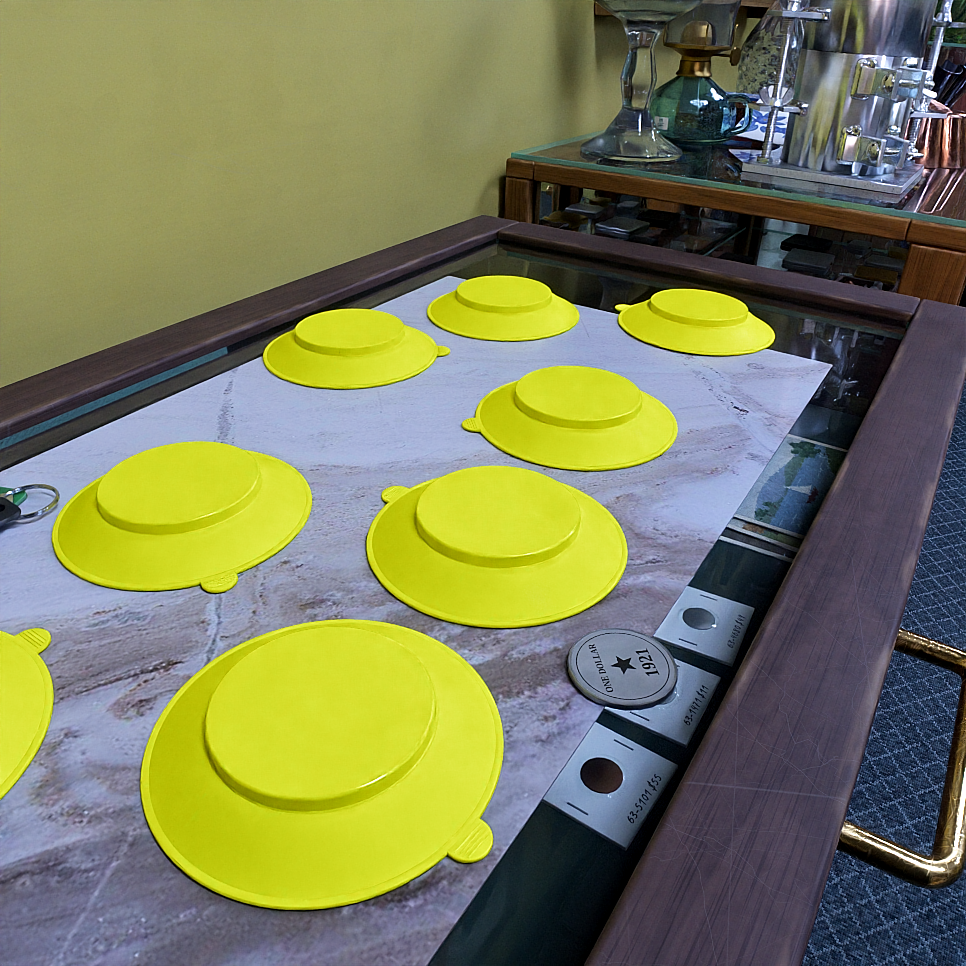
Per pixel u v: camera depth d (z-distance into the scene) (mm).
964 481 2147
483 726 248
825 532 340
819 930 1087
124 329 532
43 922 195
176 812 218
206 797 217
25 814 221
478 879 210
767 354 527
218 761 219
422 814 218
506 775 238
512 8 792
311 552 330
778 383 487
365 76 649
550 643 288
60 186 464
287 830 208
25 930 193
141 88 488
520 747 248
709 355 522
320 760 219
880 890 1139
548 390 427
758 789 228
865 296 618
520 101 856
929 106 871
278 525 336
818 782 230
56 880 205
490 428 419
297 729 228
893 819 1242
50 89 441
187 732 236
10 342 468
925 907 1116
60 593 303
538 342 532
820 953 1060
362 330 493
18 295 463
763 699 258
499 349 520
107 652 277
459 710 248
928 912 1110
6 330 463
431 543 314
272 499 344
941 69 1103
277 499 346
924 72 682
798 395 474
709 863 208
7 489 359
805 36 755
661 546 340
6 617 290
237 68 543
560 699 265
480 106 797
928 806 1263
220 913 199
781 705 256
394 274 642
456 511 326
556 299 573
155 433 412
